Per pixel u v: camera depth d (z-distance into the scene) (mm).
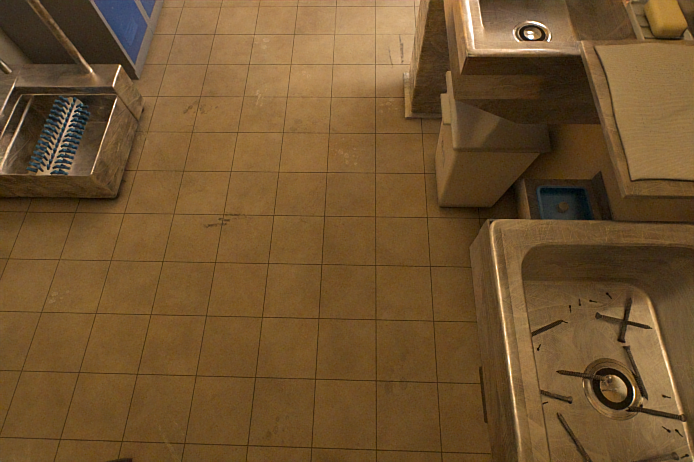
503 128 1199
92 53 1771
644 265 642
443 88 1630
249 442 1267
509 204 1588
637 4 777
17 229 1597
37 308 1462
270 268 1503
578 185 1059
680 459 594
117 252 1545
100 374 1362
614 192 974
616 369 647
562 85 804
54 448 1274
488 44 753
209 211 1608
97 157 1490
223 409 1308
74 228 1592
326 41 1981
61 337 1417
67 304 1466
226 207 1614
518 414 494
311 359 1365
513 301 553
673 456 588
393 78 1872
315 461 1241
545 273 681
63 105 1576
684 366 621
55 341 1412
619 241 585
